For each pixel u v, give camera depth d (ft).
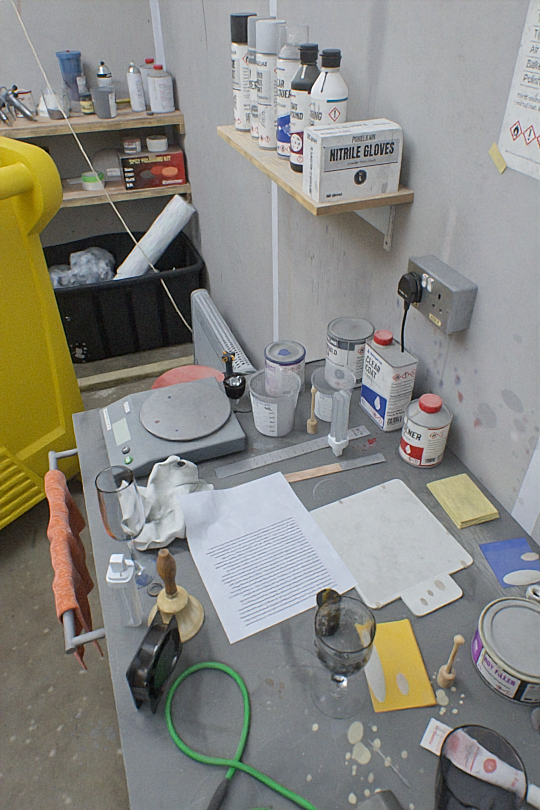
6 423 6.018
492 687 2.552
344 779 2.293
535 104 2.542
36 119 8.456
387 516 3.315
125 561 2.583
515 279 2.891
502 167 2.801
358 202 3.432
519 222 2.783
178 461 3.385
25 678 5.630
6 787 4.915
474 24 2.784
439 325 3.326
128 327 9.605
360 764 2.334
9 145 4.864
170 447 3.603
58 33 8.490
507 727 2.439
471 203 3.073
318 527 3.252
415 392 4.060
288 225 5.647
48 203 4.948
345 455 3.744
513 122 2.679
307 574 3.028
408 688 2.554
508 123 2.709
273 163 4.040
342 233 4.579
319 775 2.305
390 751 2.370
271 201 5.948
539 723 2.412
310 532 3.238
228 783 2.259
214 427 3.689
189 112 8.329
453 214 3.233
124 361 9.802
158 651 2.451
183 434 3.639
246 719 2.445
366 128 3.305
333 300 5.033
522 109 2.614
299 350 4.158
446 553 3.109
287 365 4.039
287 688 2.571
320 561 3.090
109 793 4.862
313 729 2.437
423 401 3.473
